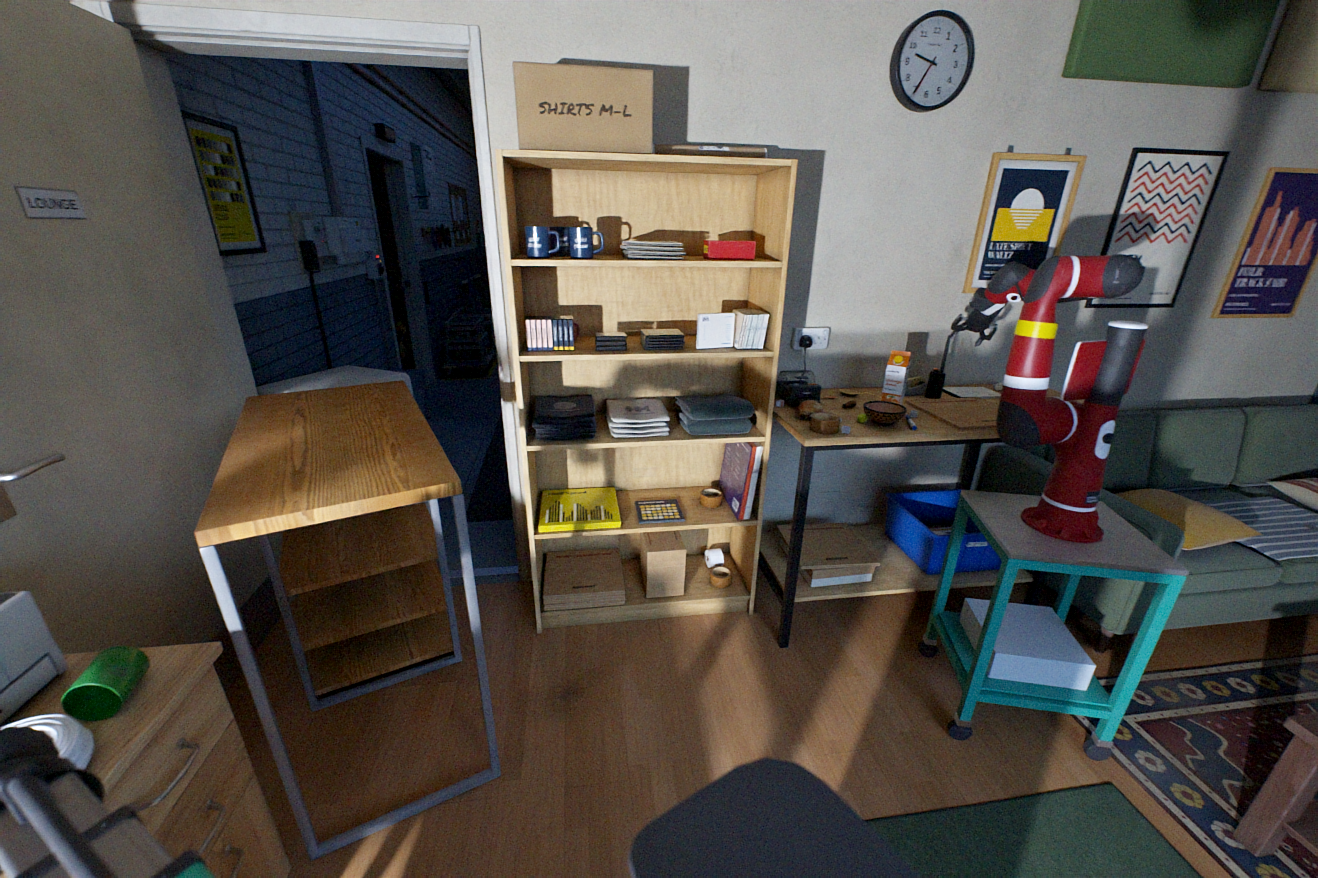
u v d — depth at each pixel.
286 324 2.878
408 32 1.744
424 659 2.051
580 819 1.554
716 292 2.187
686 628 2.303
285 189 2.926
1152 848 1.499
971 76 2.051
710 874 0.370
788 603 2.120
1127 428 2.450
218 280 2.064
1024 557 1.533
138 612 1.578
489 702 1.555
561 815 1.564
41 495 1.309
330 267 3.434
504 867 1.435
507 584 2.567
